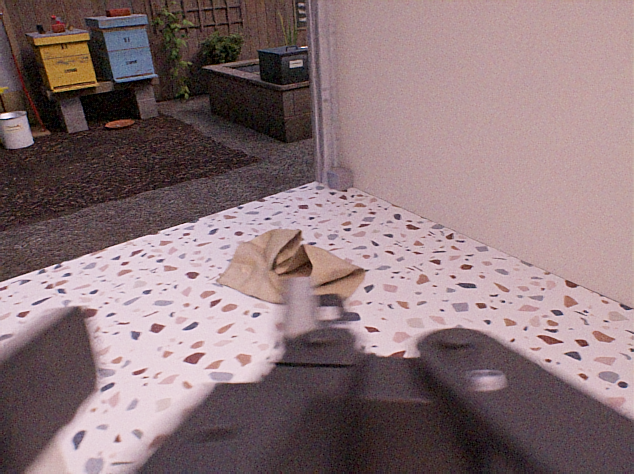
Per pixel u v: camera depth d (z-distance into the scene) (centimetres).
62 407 10.1
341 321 9.3
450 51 70.7
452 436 6.3
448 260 73.1
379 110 86.9
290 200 96.2
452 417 5.7
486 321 60.1
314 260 64.4
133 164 388.1
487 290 65.8
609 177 58.0
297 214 90.3
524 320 59.8
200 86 609.9
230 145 418.4
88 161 401.3
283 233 73.8
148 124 498.8
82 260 79.4
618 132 55.6
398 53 79.0
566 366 52.6
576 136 59.7
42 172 383.1
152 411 50.3
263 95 419.6
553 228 66.1
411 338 58.1
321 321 9.4
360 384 6.9
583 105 57.8
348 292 66.3
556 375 5.5
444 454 6.3
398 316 61.9
